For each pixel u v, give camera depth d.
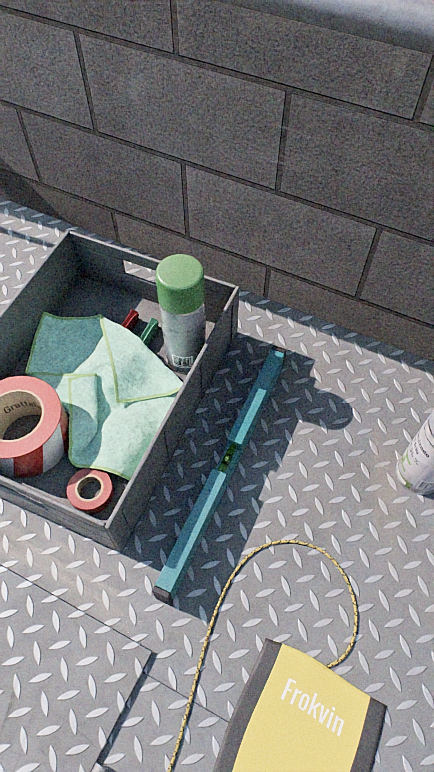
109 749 0.636
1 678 0.666
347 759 0.629
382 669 0.677
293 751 0.634
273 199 1.060
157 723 0.649
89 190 1.290
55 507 0.672
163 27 0.888
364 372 0.897
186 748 0.636
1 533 0.764
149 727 0.647
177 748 0.633
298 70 0.842
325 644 0.692
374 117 0.845
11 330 0.842
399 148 0.865
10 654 0.680
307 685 0.666
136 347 0.869
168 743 0.639
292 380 0.890
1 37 1.056
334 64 0.811
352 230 1.031
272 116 0.923
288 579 0.732
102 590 0.726
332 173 0.956
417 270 1.035
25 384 0.788
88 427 0.801
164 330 0.806
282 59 0.840
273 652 0.684
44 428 0.752
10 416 0.822
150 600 0.719
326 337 0.933
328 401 0.870
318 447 0.829
